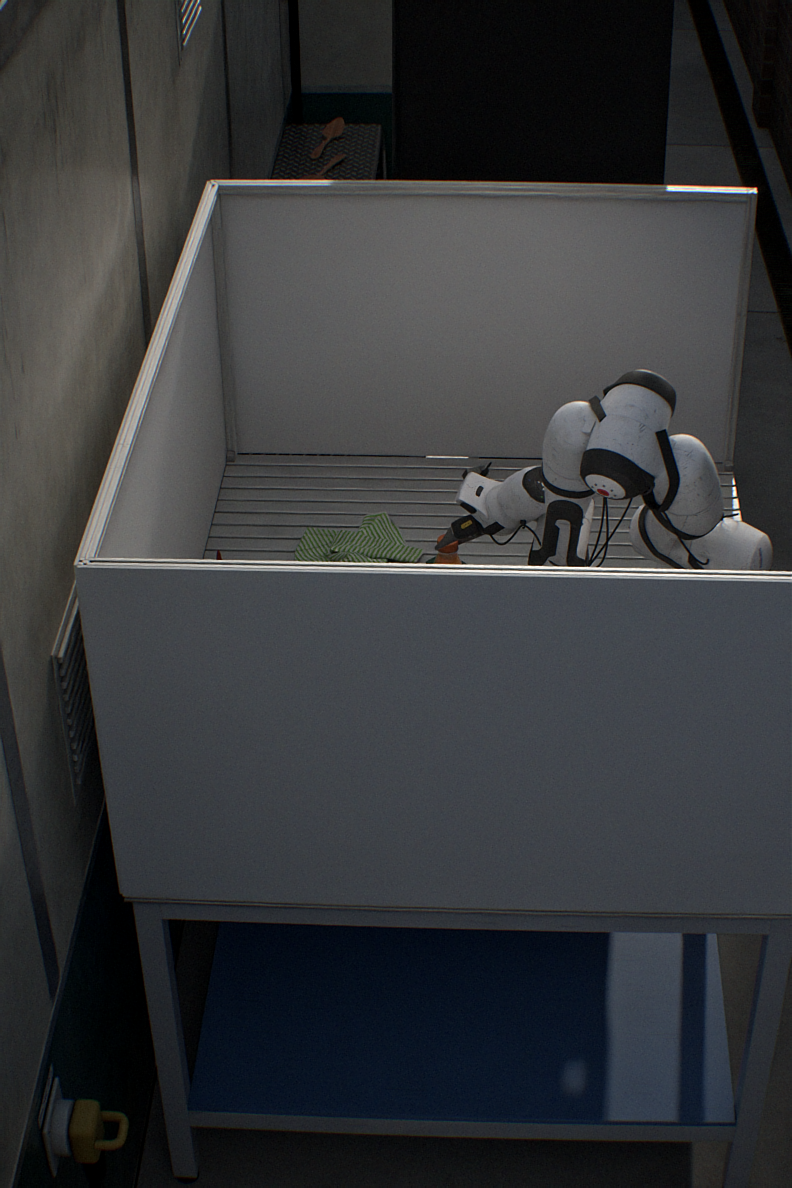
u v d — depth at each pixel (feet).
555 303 12.704
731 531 10.281
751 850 9.422
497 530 10.998
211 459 12.723
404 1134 10.970
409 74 13.596
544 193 12.170
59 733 9.281
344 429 13.375
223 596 8.677
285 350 13.029
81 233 9.534
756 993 10.194
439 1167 11.478
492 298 12.709
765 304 21.083
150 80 11.347
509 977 11.767
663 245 12.404
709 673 8.783
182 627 8.795
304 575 8.583
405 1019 11.491
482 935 12.074
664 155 13.900
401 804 9.362
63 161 9.061
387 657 8.830
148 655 8.903
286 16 18.918
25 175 8.310
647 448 9.555
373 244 12.523
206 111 13.679
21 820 8.484
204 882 9.757
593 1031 11.382
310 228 12.478
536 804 9.314
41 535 8.831
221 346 12.963
